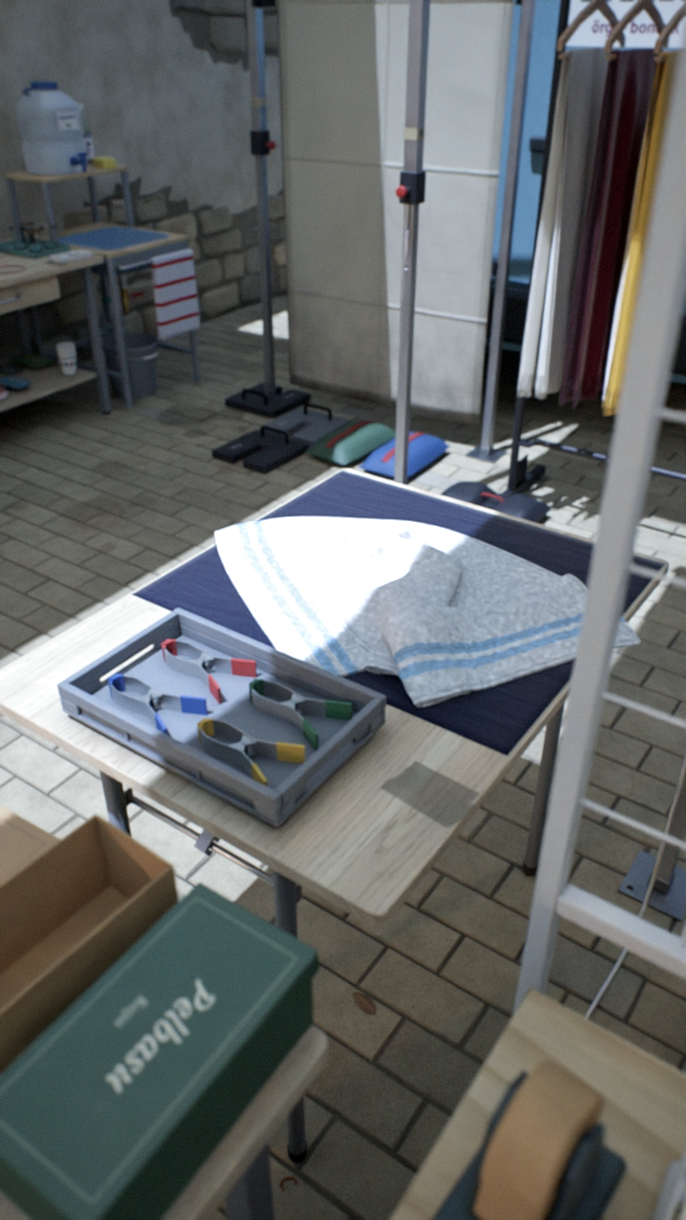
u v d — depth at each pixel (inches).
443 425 146.36
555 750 62.97
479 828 74.08
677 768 79.68
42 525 117.94
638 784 78.03
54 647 47.06
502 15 107.86
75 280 165.31
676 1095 25.50
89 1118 21.74
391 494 61.91
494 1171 20.44
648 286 18.93
